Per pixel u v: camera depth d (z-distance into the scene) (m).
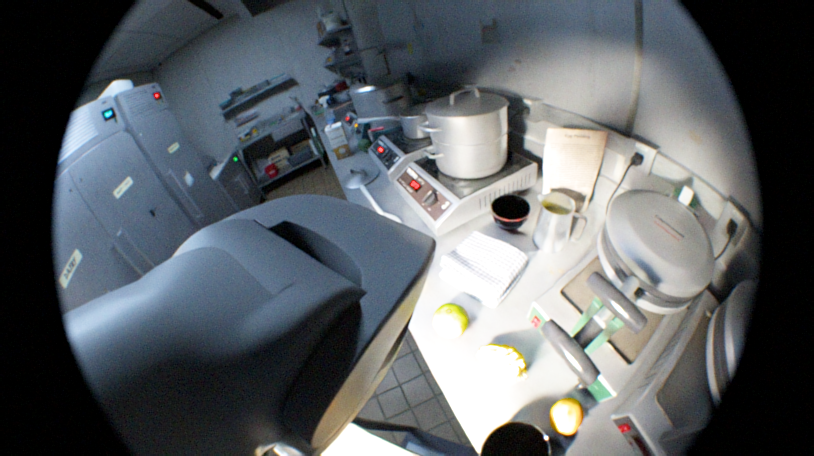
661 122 0.366
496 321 0.511
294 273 0.064
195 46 1.962
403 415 1.099
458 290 0.593
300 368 0.053
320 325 0.055
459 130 0.629
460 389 0.425
